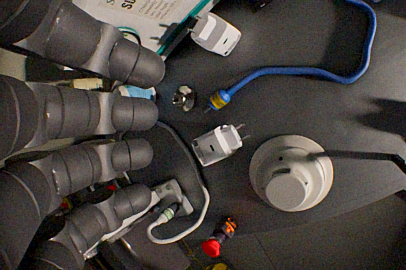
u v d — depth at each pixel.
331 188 0.225
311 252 1.181
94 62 0.059
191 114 0.319
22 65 0.302
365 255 0.930
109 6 0.138
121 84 0.392
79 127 0.073
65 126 0.065
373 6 0.134
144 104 0.107
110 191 0.109
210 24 0.196
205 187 0.338
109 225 0.097
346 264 1.028
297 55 0.208
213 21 0.198
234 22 0.237
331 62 0.188
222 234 0.299
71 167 0.077
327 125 0.211
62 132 0.065
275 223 0.287
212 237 0.285
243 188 0.303
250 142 0.275
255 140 0.270
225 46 0.230
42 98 0.052
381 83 0.160
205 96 0.295
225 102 0.261
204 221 0.376
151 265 1.275
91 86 0.373
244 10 0.224
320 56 0.194
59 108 0.060
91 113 0.078
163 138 0.371
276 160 0.233
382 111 0.167
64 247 0.057
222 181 0.322
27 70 0.330
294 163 0.219
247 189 0.299
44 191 0.053
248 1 0.196
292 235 1.239
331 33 0.177
